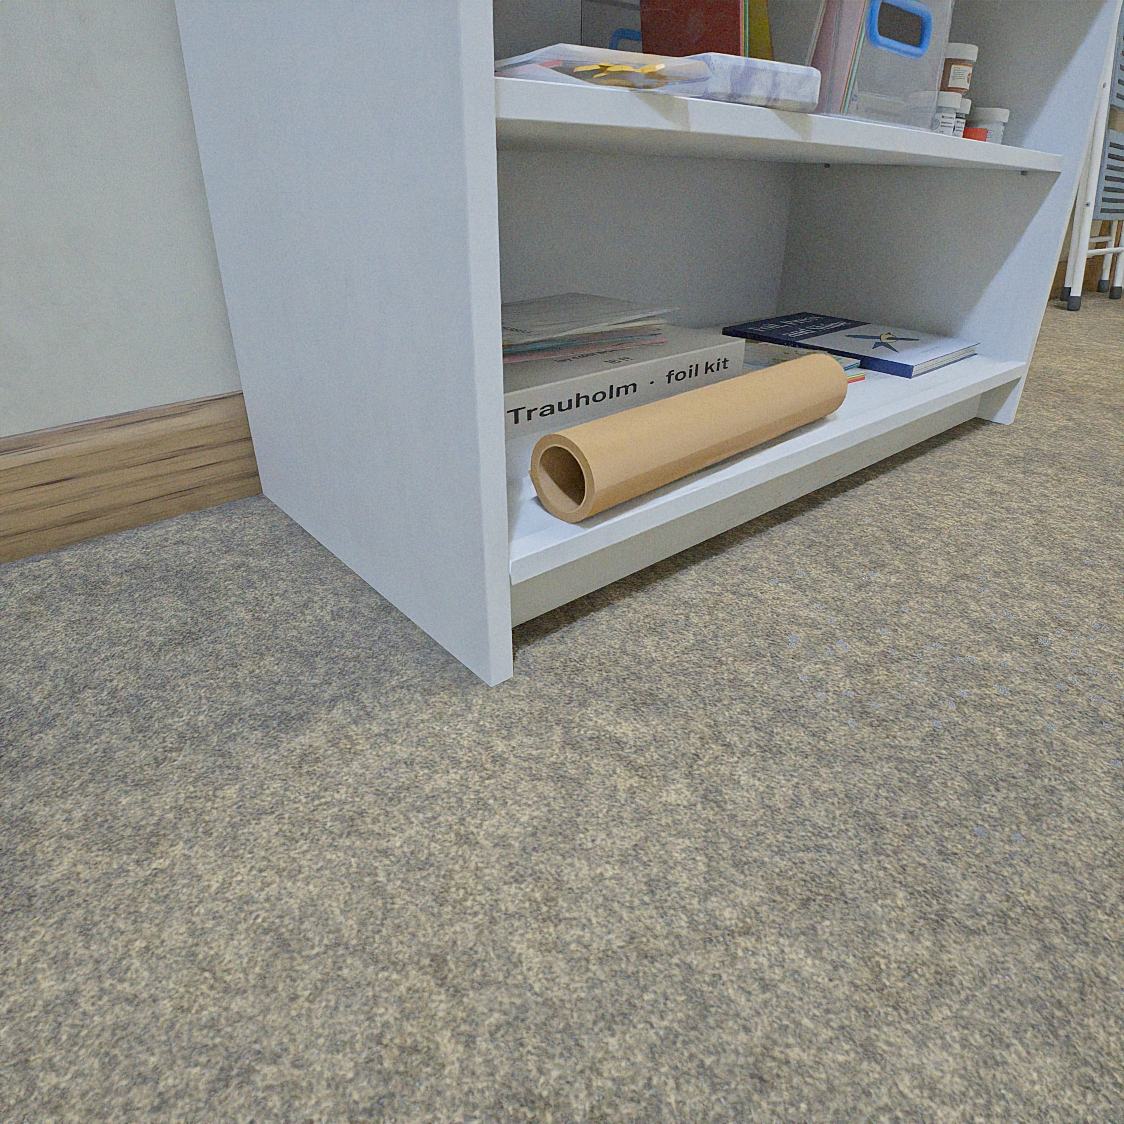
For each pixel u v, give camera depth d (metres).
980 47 0.726
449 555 0.388
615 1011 0.244
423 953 0.262
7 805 0.317
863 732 0.369
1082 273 1.610
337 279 0.390
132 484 0.562
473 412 0.325
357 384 0.411
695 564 0.527
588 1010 0.244
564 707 0.387
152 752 0.351
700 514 0.542
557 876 0.293
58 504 0.531
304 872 0.292
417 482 0.391
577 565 0.471
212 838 0.306
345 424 0.443
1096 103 0.672
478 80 0.264
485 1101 0.217
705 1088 0.221
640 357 0.519
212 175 0.494
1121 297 1.919
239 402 0.599
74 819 0.312
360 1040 0.233
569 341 0.524
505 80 0.287
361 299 0.375
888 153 0.522
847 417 0.597
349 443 0.447
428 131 0.285
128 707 0.381
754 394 0.488
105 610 0.465
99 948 0.258
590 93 0.315
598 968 0.258
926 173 0.813
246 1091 0.217
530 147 0.592
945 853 0.301
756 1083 0.222
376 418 0.406
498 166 0.657
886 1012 0.242
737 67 0.369
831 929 0.271
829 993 0.248
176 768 0.342
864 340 0.814
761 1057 0.229
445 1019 0.240
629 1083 0.223
